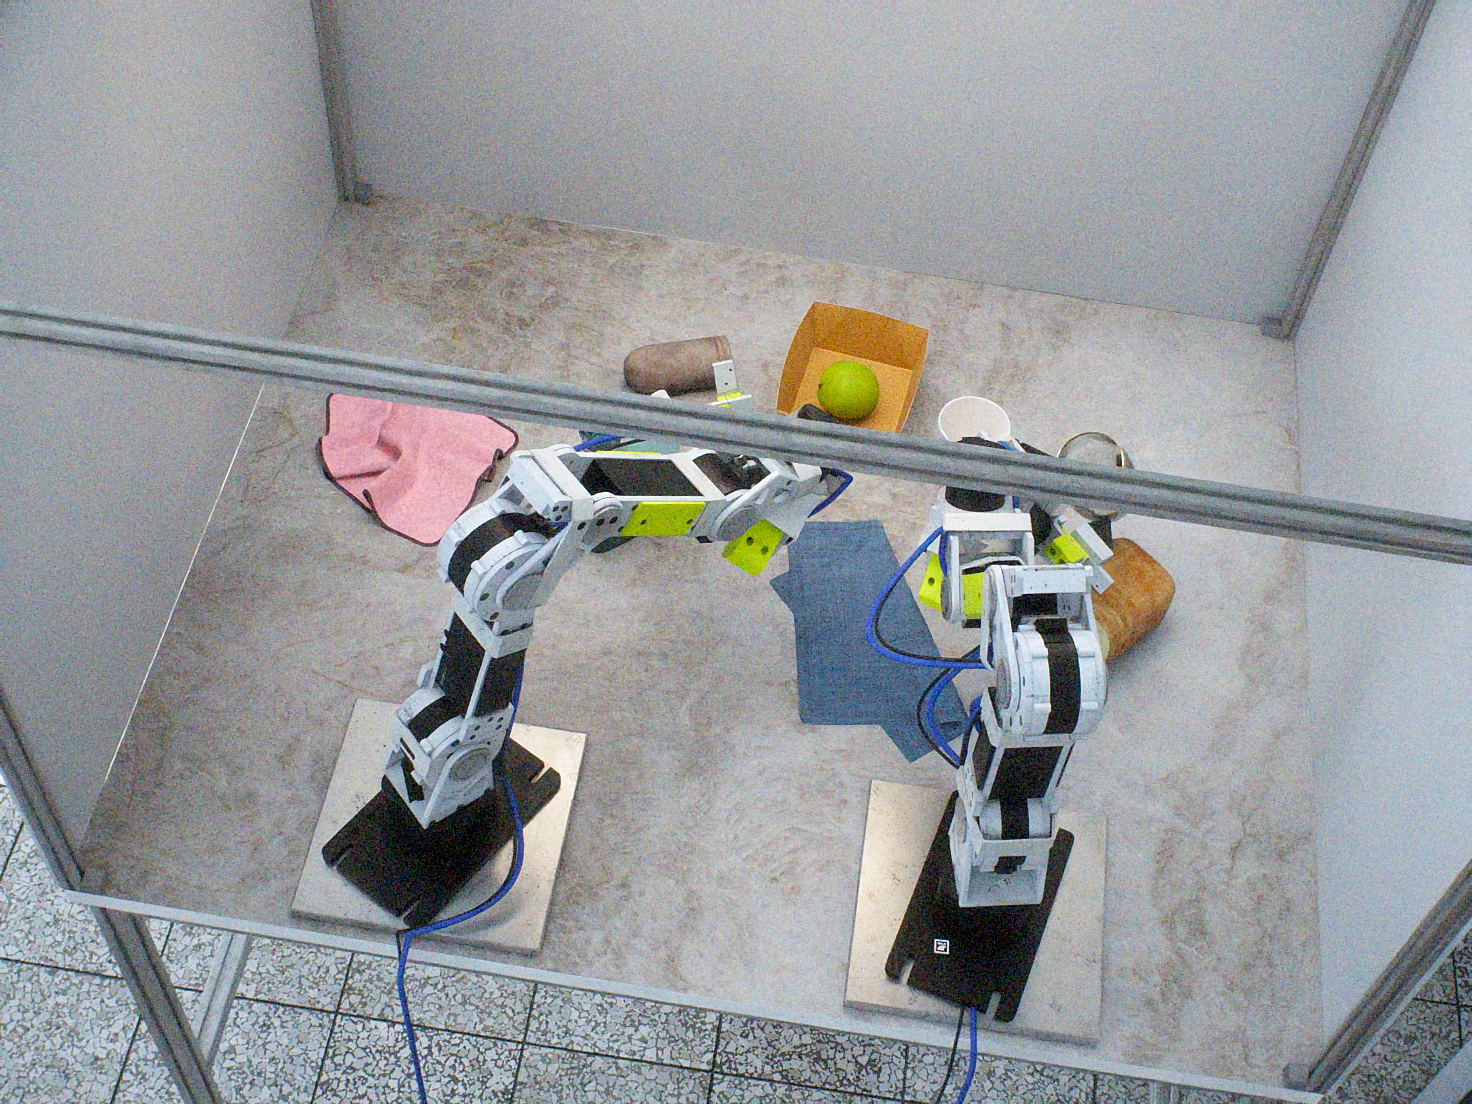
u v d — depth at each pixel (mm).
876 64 2126
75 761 1782
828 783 1920
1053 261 2321
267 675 1955
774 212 2324
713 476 1724
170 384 1884
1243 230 2238
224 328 2022
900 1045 2521
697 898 1834
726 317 2303
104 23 1587
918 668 2002
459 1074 2459
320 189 2297
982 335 2312
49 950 2524
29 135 1479
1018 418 2234
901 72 2130
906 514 2136
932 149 2211
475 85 2233
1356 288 2081
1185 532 2146
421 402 1151
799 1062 2498
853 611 2048
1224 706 2007
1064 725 1519
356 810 1851
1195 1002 1800
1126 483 1133
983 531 1766
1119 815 1919
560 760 1899
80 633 1747
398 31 2185
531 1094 2448
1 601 1562
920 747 1951
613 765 1917
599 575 2059
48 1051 2440
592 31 2146
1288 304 2311
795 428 1139
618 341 2268
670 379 2189
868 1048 2516
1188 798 1936
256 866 1824
